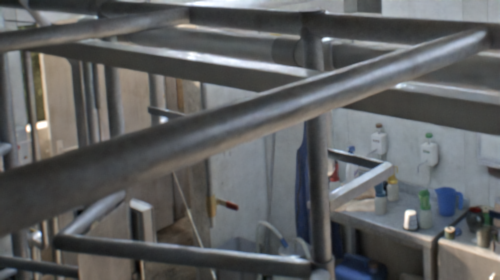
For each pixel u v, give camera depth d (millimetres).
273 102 657
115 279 1907
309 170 1433
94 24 1418
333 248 4047
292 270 1473
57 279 2677
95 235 1800
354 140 3904
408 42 1221
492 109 1038
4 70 2461
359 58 1425
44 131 4461
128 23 1487
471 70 1249
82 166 483
